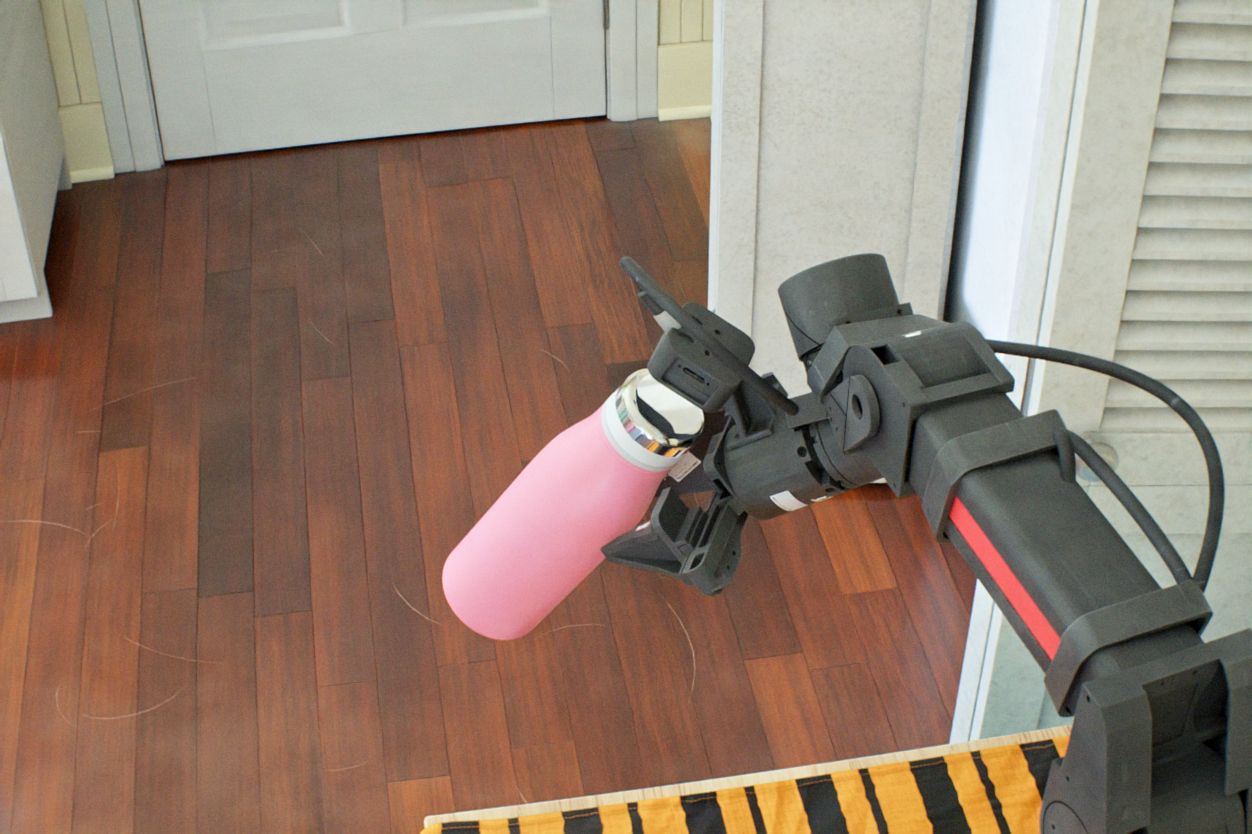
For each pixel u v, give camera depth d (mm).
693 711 2424
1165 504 1361
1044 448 834
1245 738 741
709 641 2524
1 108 2846
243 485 2788
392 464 2823
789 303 983
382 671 2484
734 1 2254
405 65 3496
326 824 2276
